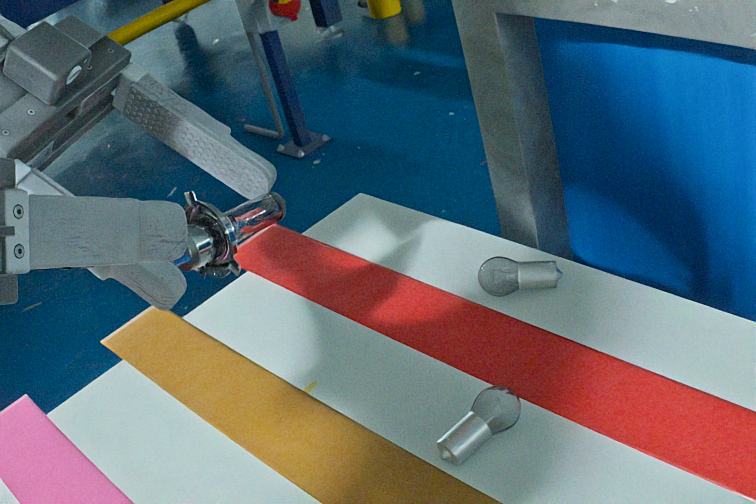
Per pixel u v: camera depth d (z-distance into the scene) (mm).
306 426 463
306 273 584
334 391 481
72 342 2117
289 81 2578
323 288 565
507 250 550
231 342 541
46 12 2588
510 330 487
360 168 2493
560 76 647
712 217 609
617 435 404
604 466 390
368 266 573
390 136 2615
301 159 2625
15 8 2514
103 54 480
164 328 571
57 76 426
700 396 409
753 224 584
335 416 464
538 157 679
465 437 408
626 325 466
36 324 2230
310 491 423
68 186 2924
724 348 431
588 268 515
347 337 518
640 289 487
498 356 472
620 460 391
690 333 447
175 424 488
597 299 490
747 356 421
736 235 601
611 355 450
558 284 510
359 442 444
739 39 473
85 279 2361
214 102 3207
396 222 609
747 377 410
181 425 487
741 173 569
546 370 453
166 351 549
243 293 583
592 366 447
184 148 503
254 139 2838
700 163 592
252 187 501
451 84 2823
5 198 277
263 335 539
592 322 475
